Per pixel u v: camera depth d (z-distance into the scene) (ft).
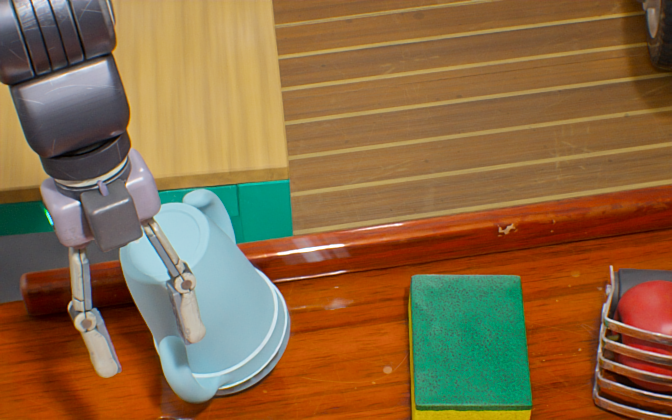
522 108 7.406
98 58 2.617
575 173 7.135
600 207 3.595
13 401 3.396
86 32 2.533
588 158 7.193
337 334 3.499
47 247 5.803
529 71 7.565
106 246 2.704
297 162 7.209
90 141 2.651
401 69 7.588
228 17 4.284
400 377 3.421
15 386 3.422
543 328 3.499
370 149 7.253
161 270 3.138
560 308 3.534
